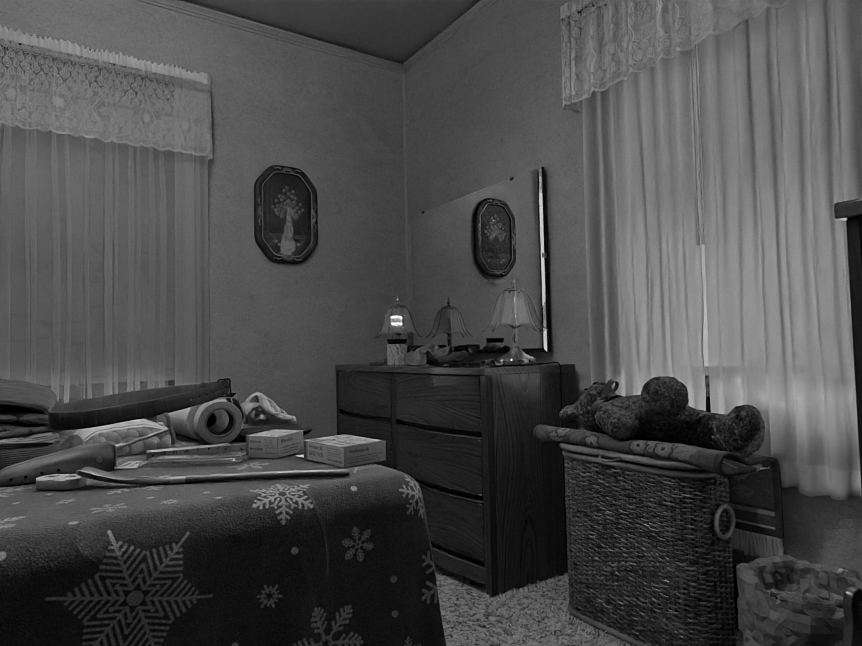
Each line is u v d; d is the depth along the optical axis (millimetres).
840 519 1624
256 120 3067
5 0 2505
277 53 3149
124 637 857
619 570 1785
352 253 3329
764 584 1486
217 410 1684
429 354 2724
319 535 1031
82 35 2654
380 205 3444
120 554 871
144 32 2795
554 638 1812
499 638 1823
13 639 794
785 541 1741
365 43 3334
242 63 3043
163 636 882
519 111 2714
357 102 3397
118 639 853
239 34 3042
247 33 3065
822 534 1660
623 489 1775
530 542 2211
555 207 2520
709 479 1812
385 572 1098
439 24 3157
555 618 1946
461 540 2219
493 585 2106
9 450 1236
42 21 2573
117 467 1282
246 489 1059
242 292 2981
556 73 2523
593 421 1992
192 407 1641
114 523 894
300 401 3117
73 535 858
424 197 3375
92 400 1536
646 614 1712
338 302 3266
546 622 1921
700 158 1986
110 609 853
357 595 1068
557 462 2309
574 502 1939
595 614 1862
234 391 2934
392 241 3476
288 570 997
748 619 1408
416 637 1112
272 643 969
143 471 1245
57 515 919
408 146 3526
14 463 1237
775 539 1668
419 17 3086
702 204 1979
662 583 1666
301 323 3143
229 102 2996
